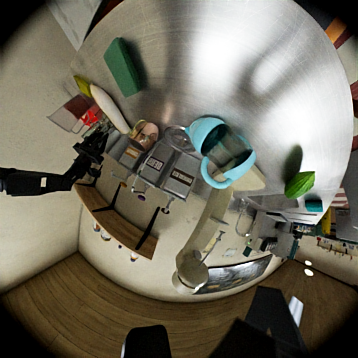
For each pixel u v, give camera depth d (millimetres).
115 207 446
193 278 92
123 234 280
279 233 307
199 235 241
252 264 359
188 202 536
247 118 77
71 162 194
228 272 342
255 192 286
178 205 524
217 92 65
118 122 182
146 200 503
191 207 530
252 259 406
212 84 55
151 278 287
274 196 298
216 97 75
